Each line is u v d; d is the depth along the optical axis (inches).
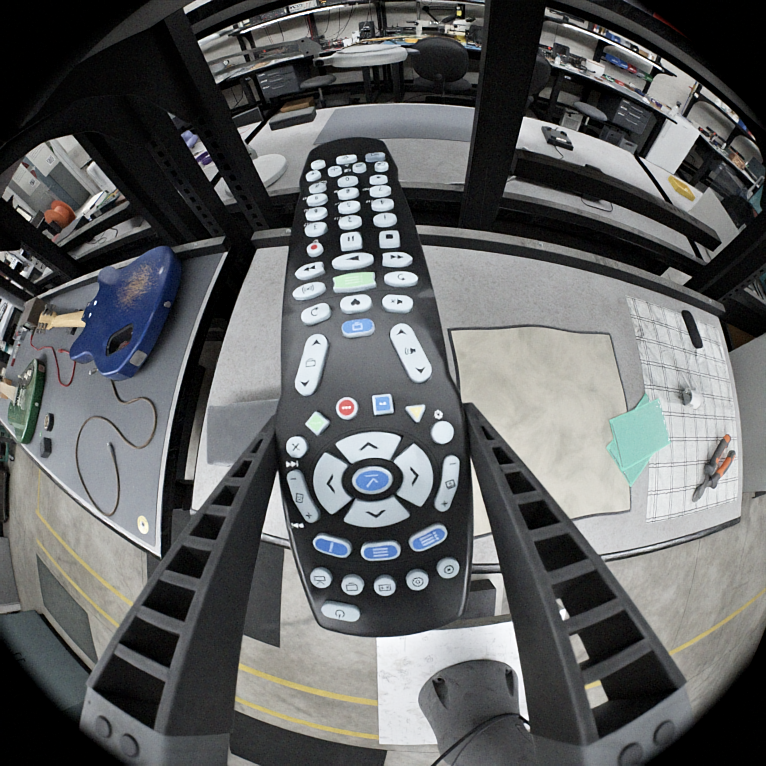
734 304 20.06
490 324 17.45
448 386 3.37
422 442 3.24
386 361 3.46
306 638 36.92
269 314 18.98
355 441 3.18
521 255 18.57
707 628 22.57
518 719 9.45
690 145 46.06
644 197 14.11
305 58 54.17
